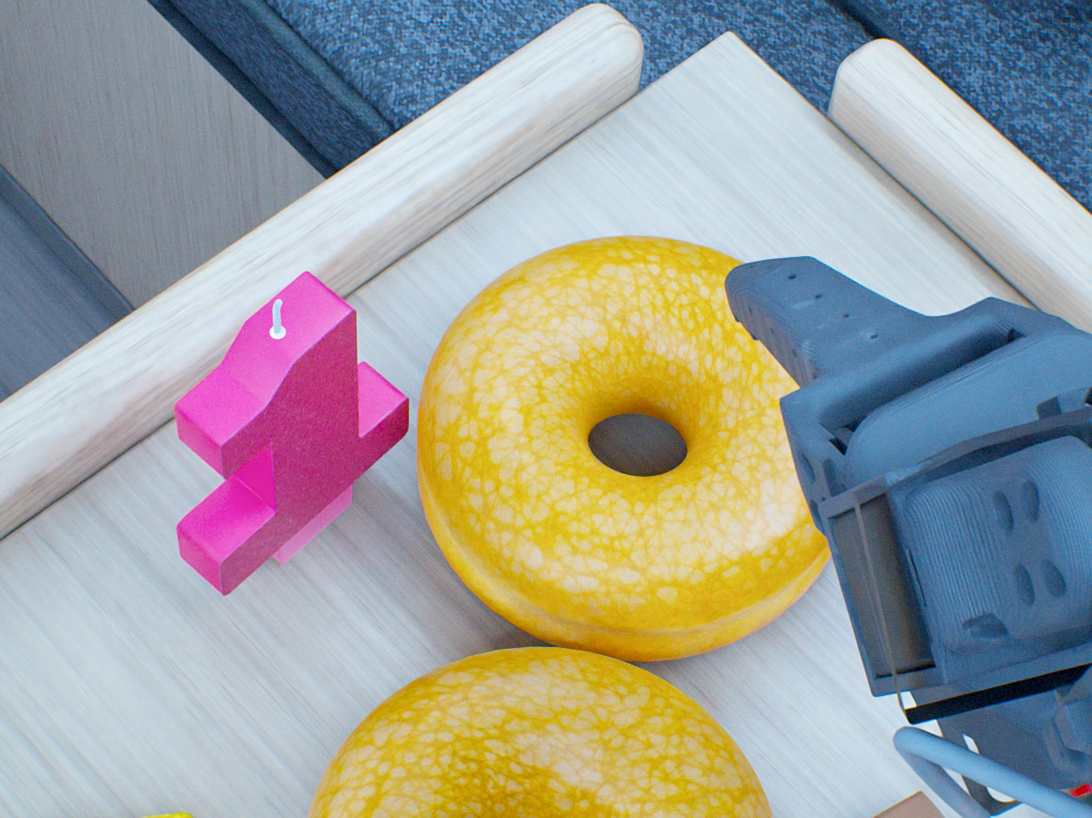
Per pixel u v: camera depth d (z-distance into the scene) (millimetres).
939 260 650
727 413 585
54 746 580
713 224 651
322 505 594
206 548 572
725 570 566
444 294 638
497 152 641
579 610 568
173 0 1096
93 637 592
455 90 995
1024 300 646
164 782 577
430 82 998
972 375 431
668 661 597
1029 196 638
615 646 578
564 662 553
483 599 586
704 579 565
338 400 563
